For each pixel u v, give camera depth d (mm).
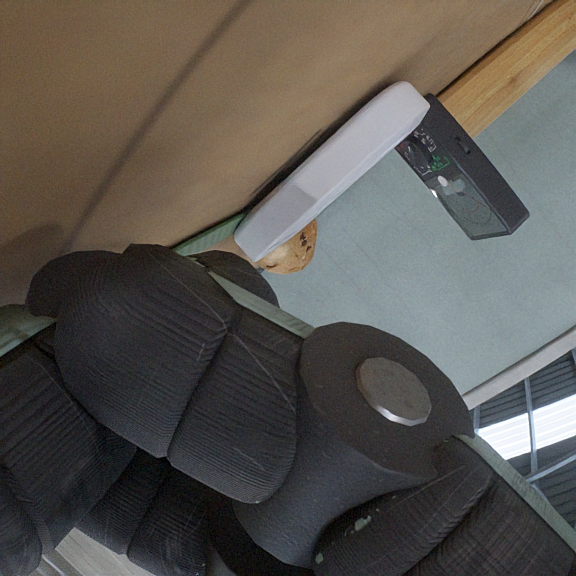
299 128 125
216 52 53
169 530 57
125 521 57
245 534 58
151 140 62
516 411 7212
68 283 59
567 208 708
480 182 308
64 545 3136
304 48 73
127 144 58
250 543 58
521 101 675
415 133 328
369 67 119
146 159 67
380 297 905
